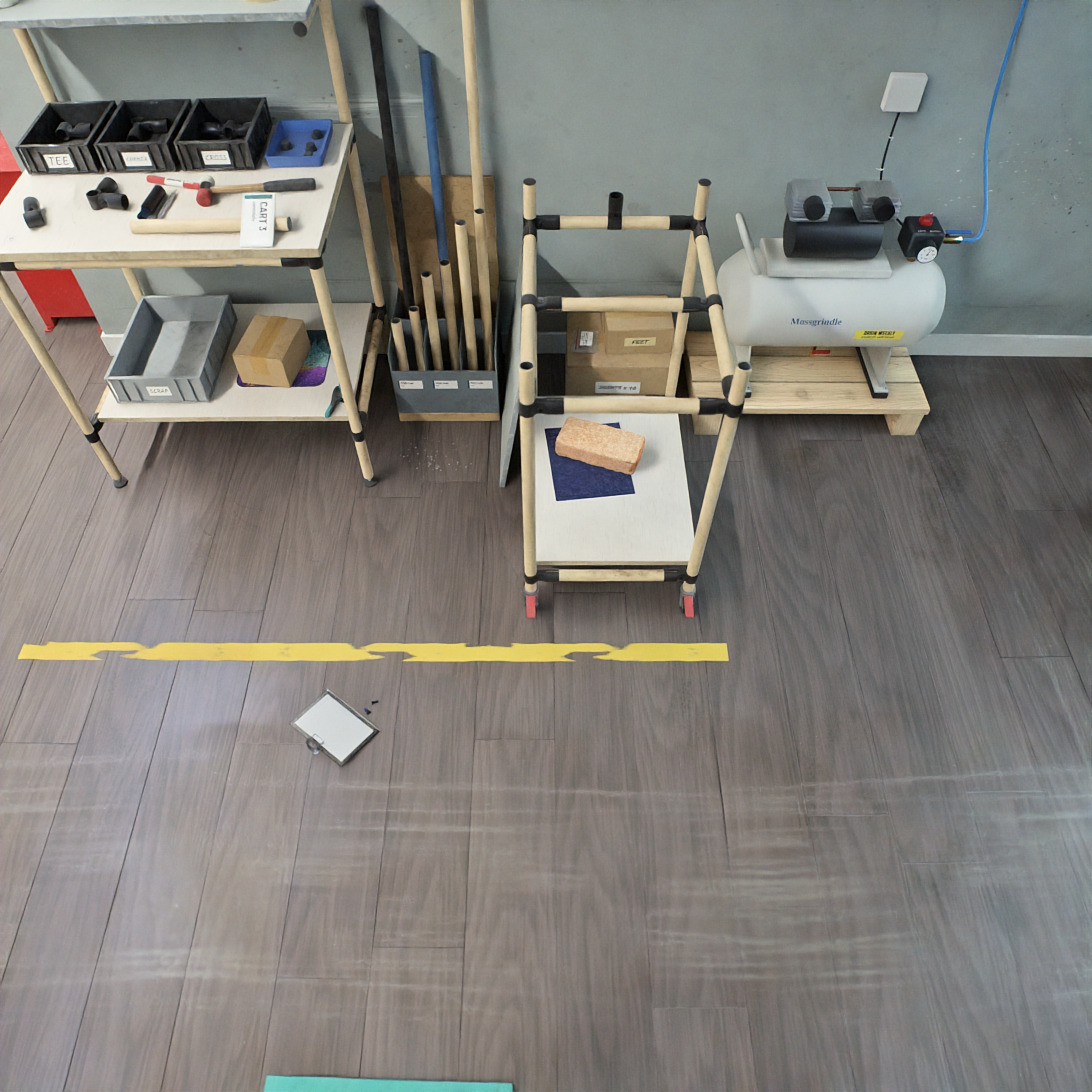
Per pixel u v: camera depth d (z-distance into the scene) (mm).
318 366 2325
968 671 2028
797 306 2176
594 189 2254
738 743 1921
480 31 1928
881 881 1738
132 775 1873
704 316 2599
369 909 1707
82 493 2361
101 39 1931
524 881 1741
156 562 2220
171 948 1660
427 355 2382
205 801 1839
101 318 2596
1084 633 2090
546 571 2030
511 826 1809
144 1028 1574
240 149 1880
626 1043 1564
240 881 1739
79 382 2632
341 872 1751
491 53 1969
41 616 2120
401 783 1865
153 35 1926
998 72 1992
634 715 1963
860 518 2308
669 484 2165
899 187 2243
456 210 2275
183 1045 1558
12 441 2482
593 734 1935
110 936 1672
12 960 1642
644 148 2160
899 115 2083
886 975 1631
